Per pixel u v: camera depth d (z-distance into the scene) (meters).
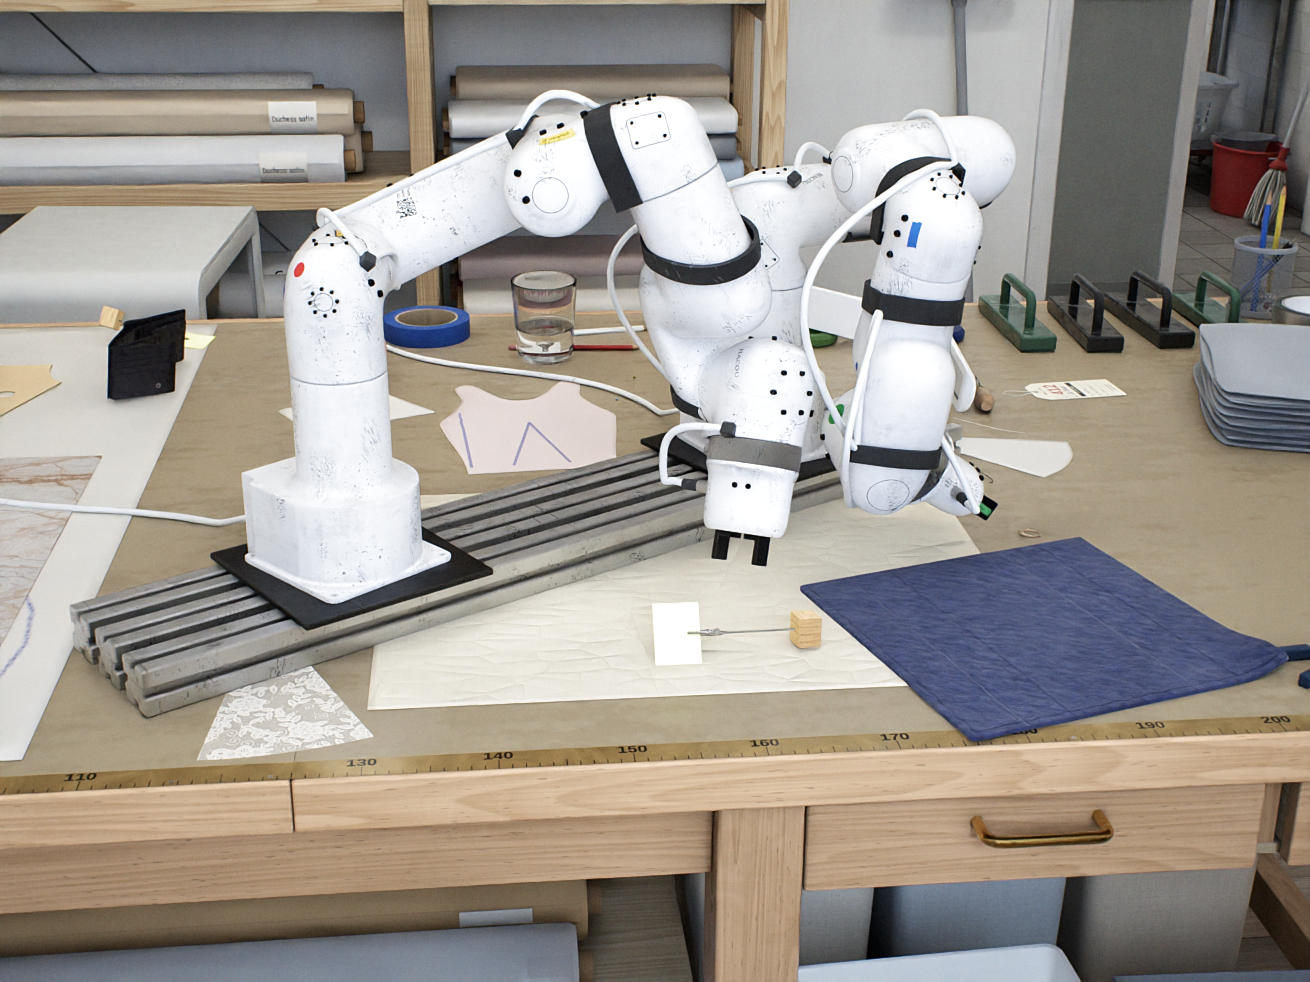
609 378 2.113
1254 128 7.384
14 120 3.286
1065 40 3.818
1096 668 1.414
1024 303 2.438
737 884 1.384
